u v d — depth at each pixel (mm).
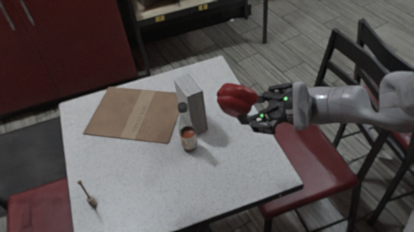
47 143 2191
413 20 2642
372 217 1649
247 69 2463
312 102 729
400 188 1792
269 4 2950
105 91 1313
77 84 2282
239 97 827
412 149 1307
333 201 1780
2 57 2017
